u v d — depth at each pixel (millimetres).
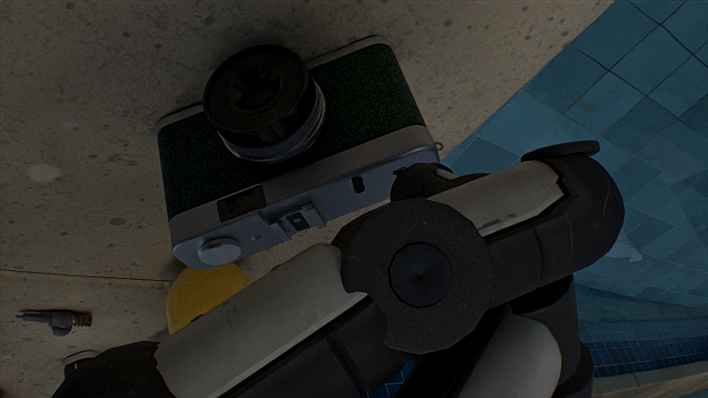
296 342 87
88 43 234
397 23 270
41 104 252
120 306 418
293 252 420
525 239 96
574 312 119
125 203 324
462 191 102
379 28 270
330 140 248
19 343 425
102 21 228
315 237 411
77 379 86
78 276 381
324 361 86
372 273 90
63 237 334
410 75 301
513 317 111
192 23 240
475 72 313
